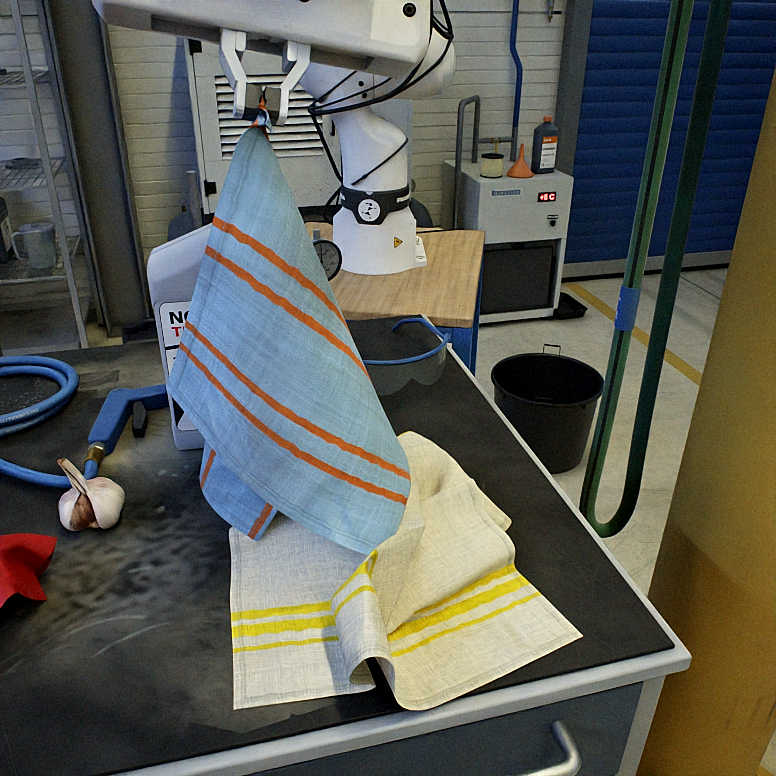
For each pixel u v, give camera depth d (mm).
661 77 821
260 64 2589
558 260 3392
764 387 795
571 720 526
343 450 506
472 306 1121
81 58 2874
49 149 3103
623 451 2537
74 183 3135
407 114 2807
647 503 2278
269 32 420
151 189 3291
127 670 503
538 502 673
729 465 859
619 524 1150
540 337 3373
